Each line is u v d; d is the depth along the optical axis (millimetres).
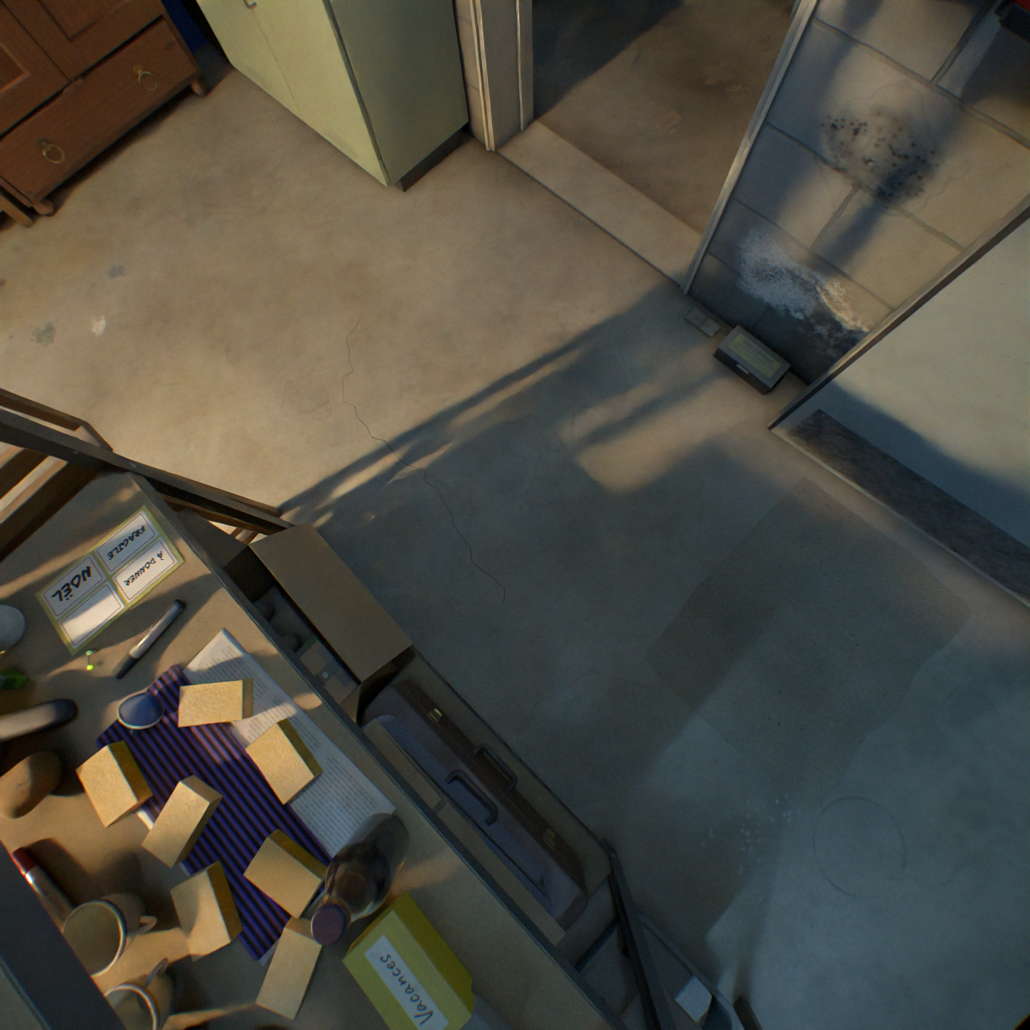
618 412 1560
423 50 1458
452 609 1447
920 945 1194
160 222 1829
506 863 933
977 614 1366
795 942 1211
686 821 1288
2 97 1531
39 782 649
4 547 843
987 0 697
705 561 1441
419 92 1547
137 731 693
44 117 1641
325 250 1759
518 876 925
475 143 1836
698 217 1711
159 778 683
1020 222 701
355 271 1731
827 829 1265
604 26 1942
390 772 682
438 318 1670
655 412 1554
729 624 1396
